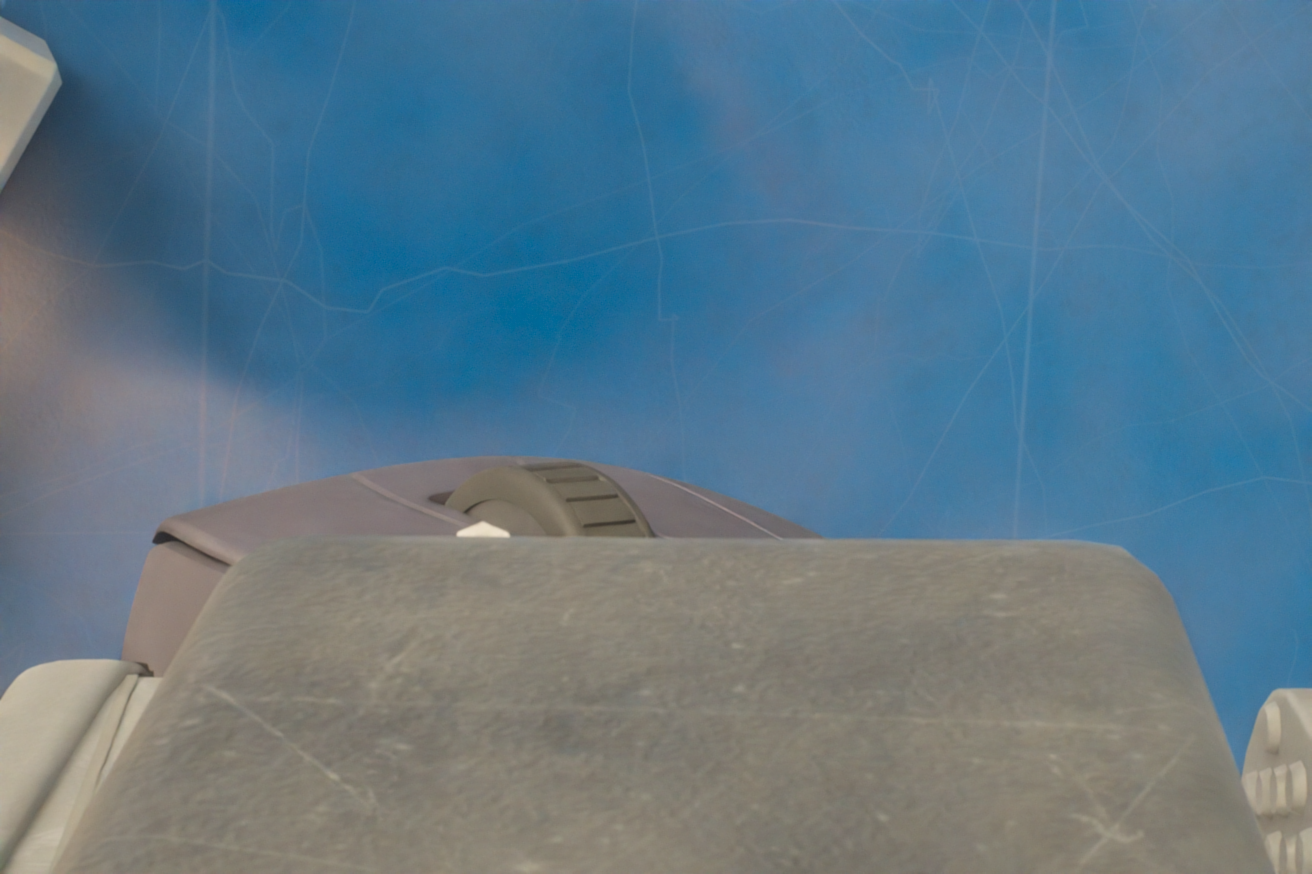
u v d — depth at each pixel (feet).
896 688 0.243
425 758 0.229
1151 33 1.104
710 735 0.233
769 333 1.099
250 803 0.220
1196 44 1.112
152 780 0.226
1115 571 0.273
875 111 1.079
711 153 1.066
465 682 0.245
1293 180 1.148
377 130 1.024
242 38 0.997
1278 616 1.224
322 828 0.216
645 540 0.285
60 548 1.044
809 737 0.232
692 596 0.266
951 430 1.139
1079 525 1.174
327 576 0.273
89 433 1.032
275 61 1.004
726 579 0.271
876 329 1.112
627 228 1.066
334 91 1.014
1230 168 1.136
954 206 1.104
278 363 1.044
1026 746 0.230
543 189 1.051
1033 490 1.161
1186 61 1.113
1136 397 1.160
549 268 1.063
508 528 0.598
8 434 1.023
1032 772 0.224
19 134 0.924
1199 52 1.113
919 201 1.098
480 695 0.242
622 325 1.080
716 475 1.115
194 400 1.040
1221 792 0.223
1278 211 1.151
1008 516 1.162
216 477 1.053
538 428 1.085
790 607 0.263
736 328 1.094
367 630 0.258
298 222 1.027
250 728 0.235
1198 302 1.154
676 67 1.049
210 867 0.209
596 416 1.090
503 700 0.241
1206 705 0.246
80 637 1.059
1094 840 0.212
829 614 0.261
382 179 1.031
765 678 0.246
